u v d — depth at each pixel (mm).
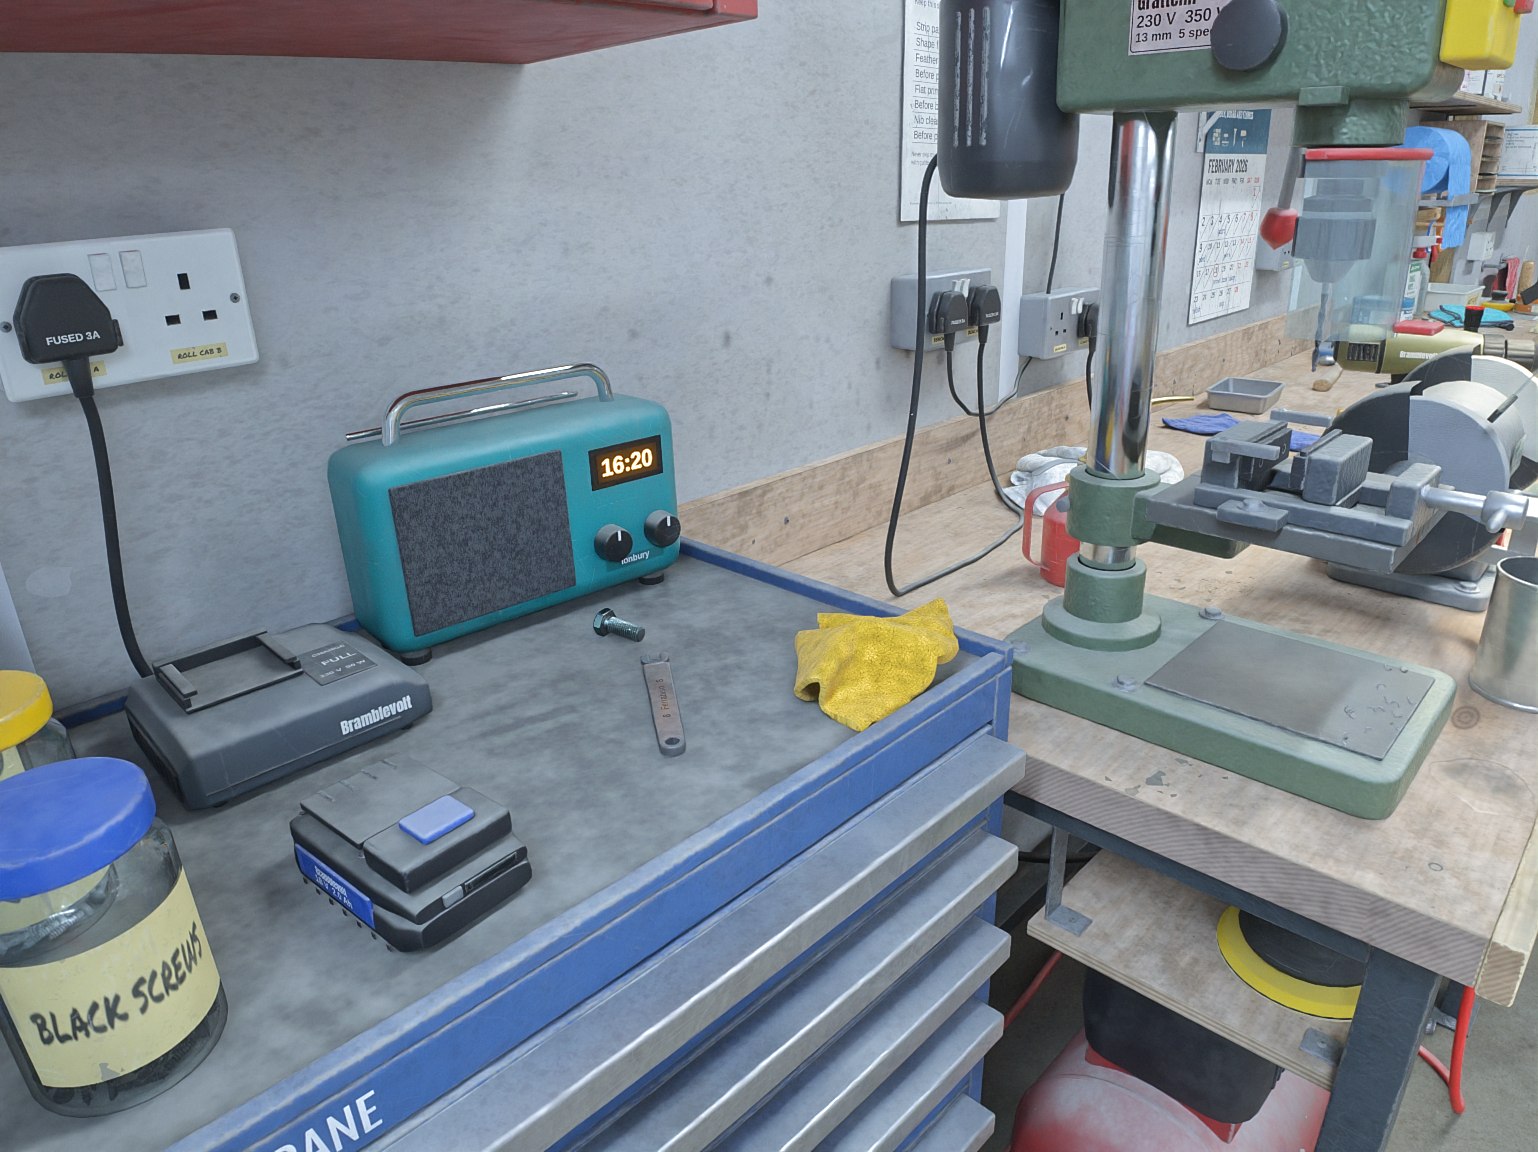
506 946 444
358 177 705
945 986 674
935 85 1127
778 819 536
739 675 681
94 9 449
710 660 703
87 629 647
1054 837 852
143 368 595
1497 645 765
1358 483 658
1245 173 1819
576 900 471
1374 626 911
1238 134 1758
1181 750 722
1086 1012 1074
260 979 427
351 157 698
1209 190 1721
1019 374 1381
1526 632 742
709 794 550
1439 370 1054
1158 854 714
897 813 599
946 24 742
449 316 781
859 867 553
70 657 643
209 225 643
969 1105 796
